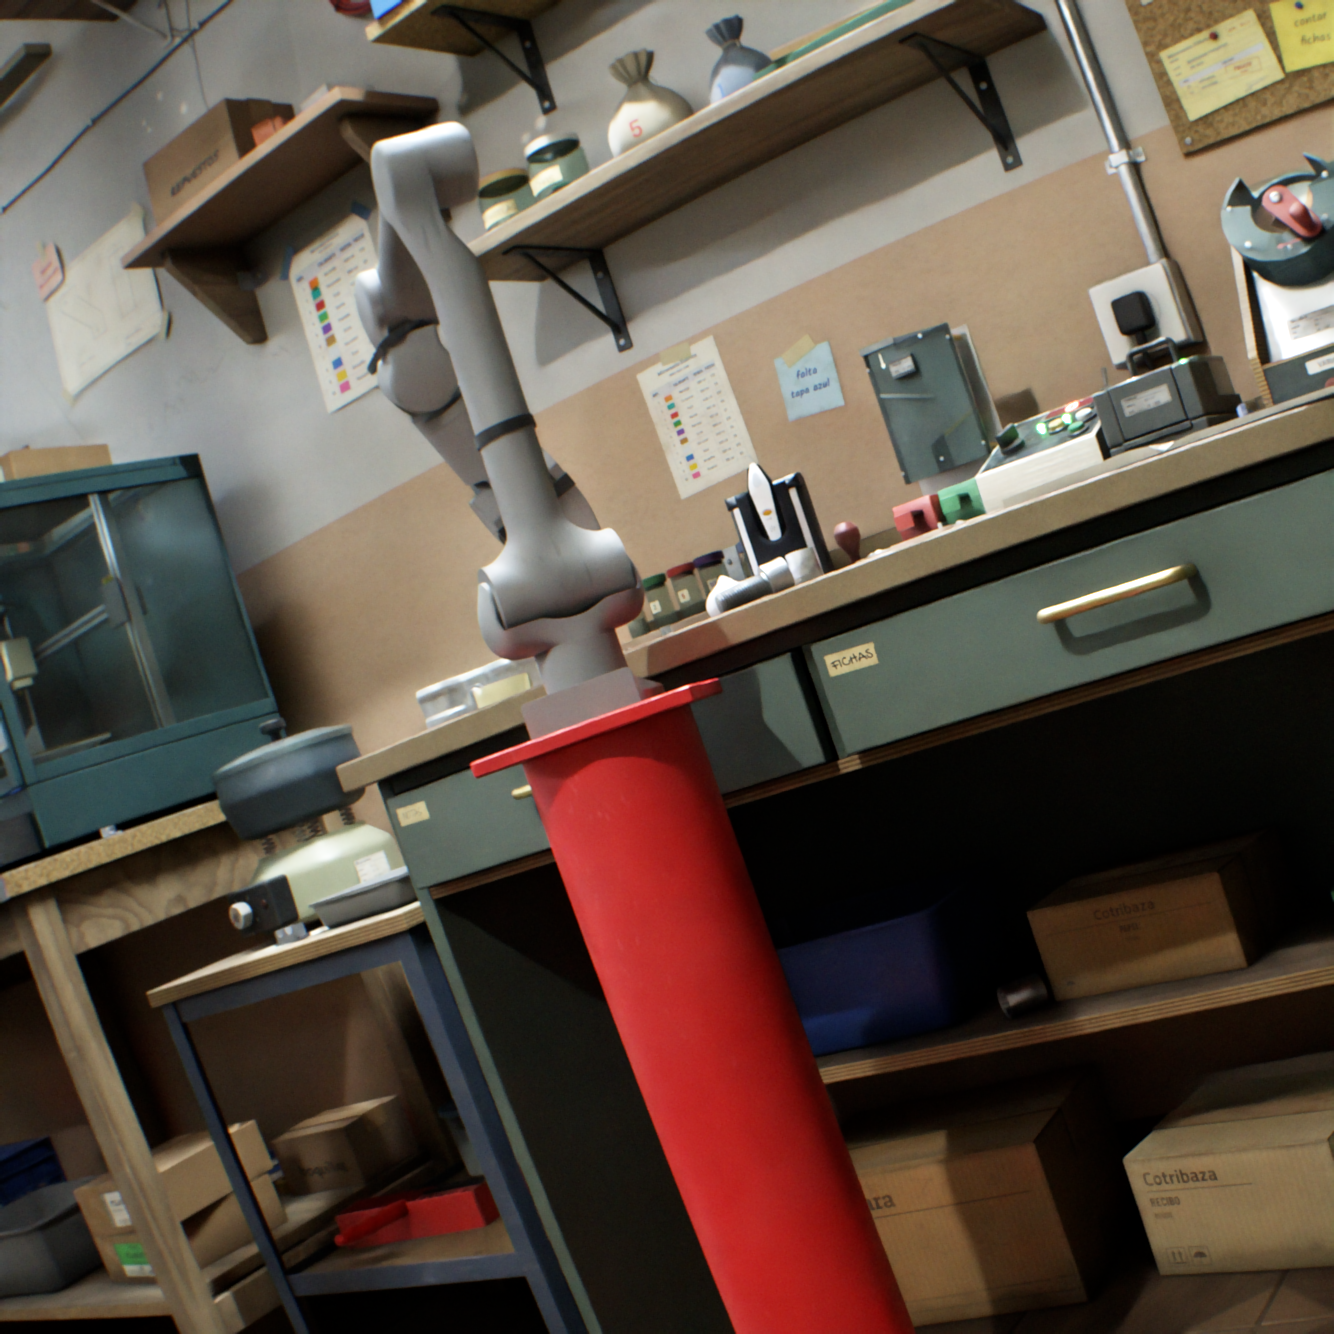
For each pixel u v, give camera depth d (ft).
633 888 3.970
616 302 6.443
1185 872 5.294
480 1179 7.172
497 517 4.906
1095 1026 5.297
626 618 4.100
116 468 6.872
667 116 5.676
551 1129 5.520
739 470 6.421
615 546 4.059
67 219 7.721
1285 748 5.698
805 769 4.599
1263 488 3.848
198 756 7.027
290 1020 8.390
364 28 6.625
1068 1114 5.951
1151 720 5.874
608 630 4.066
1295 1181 5.311
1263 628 3.878
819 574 5.312
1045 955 5.572
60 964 6.166
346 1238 6.194
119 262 7.600
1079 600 3.926
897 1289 4.332
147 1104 9.018
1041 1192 5.676
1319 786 5.682
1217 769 5.820
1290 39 5.095
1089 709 5.961
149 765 6.777
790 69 5.202
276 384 7.330
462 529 7.070
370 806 7.727
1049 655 4.120
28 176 7.797
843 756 4.506
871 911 6.403
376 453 7.171
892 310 5.989
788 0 5.812
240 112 6.487
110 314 7.711
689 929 3.998
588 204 5.772
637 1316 5.658
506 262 6.108
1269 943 5.355
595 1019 5.840
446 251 3.897
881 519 6.232
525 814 4.949
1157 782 5.926
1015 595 4.115
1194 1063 6.285
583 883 4.016
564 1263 5.472
